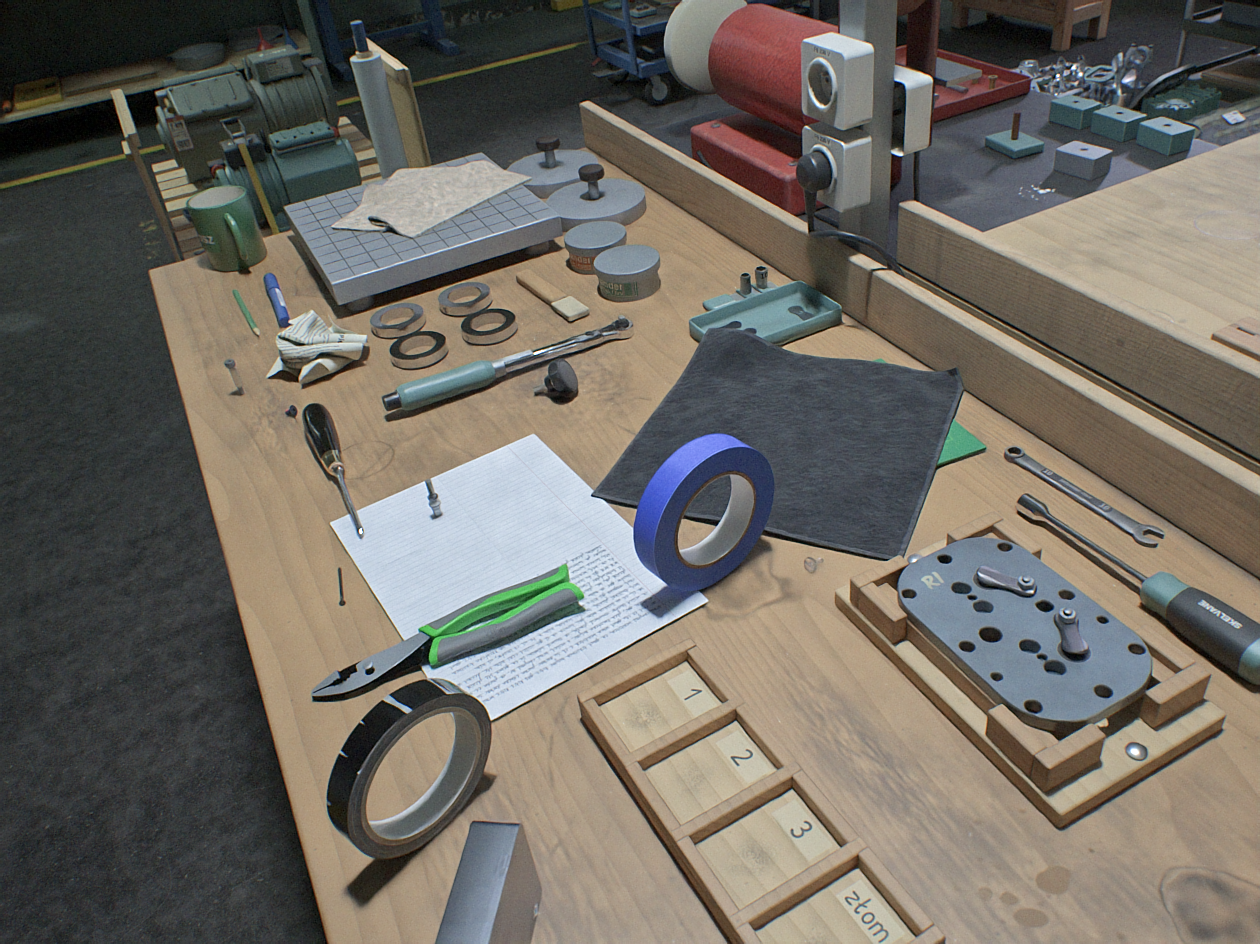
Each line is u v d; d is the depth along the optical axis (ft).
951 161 4.727
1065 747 2.004
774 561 2.702
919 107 3.350
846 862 1.918
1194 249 3.546
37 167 15.423
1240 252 3.496
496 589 2.711
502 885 1.765
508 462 3.168
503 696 2.412
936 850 1.997
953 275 3.433
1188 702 2.128
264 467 3.305
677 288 4.002
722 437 2.512
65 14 16.737
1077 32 15.378
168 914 5.202
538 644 2.535
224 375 3.822
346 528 2.987
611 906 1.974
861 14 3.153
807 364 3.428
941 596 2.353
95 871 5.450
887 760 2.173
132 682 6.548
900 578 2.414
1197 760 2.096
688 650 2.380
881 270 3.454
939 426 3.058
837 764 2.178
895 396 3.206
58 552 7.726
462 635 2.521
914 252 3.577
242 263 4.562
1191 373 2.706
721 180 4.233
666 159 4.571
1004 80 5.466
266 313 4.205
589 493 3.000
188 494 8.158
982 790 2.092
